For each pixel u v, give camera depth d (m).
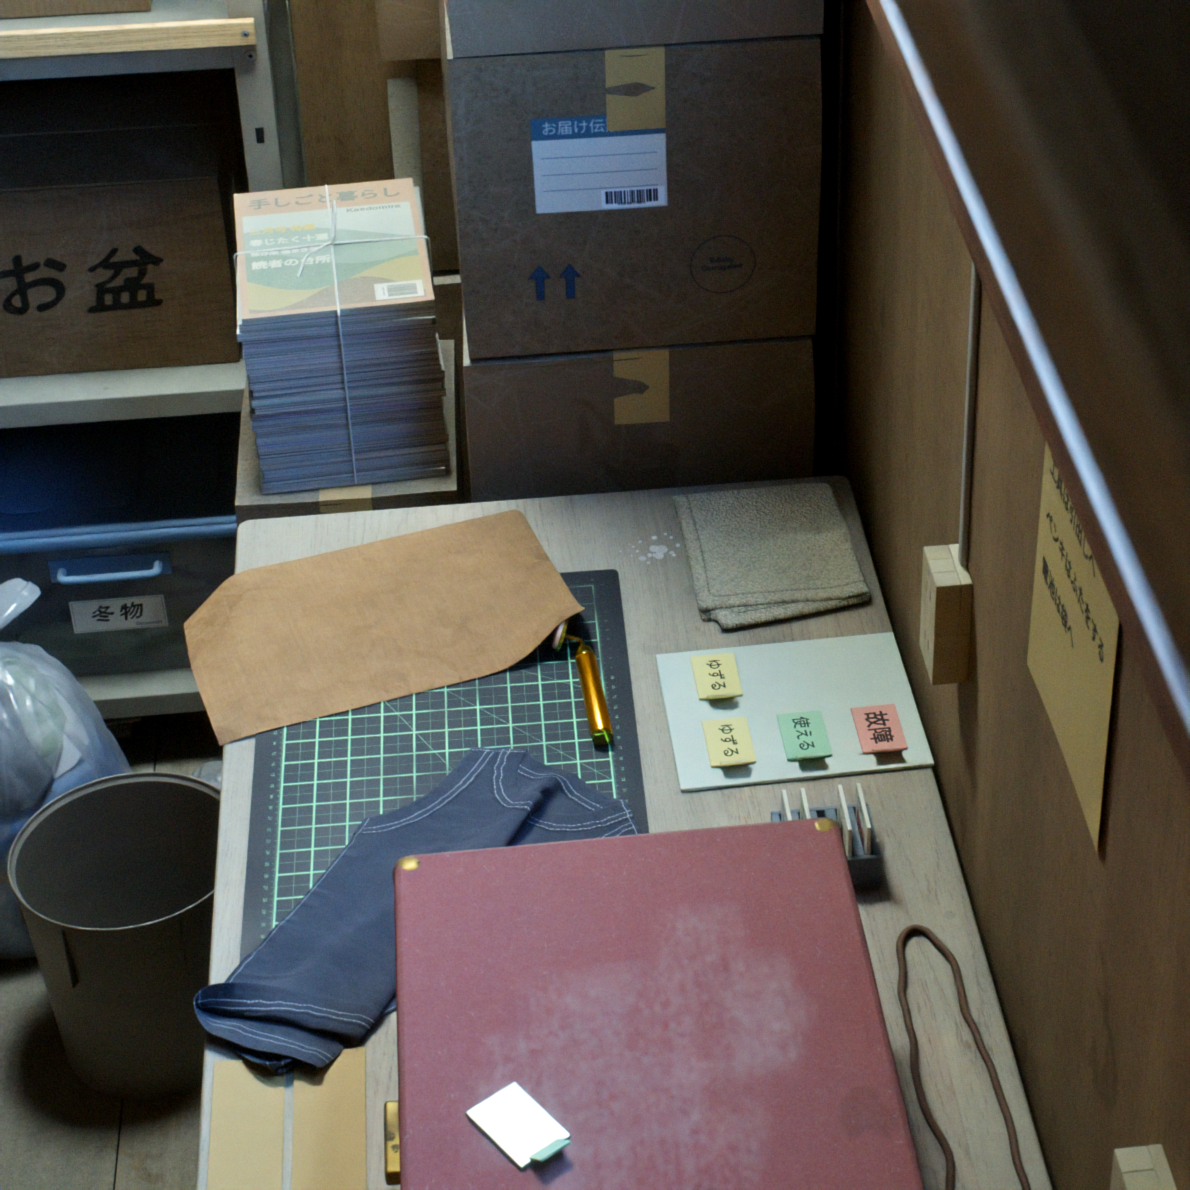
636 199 2.270
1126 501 0.236
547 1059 1.595
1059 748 1.634
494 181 2.244
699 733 2.080
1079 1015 1.631
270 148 2.791
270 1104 1.754
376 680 2.135
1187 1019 1.370
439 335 2.855
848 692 2.124
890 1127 1.551
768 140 2.261
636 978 1.653
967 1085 1.774
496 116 2.212
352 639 2.181
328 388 2.500
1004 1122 1.746
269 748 2.064
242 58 2.732
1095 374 0.244
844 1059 1.596
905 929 1.892
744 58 2.219
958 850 2.022
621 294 2.320
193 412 2.952
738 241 2.309
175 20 2.766
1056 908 1.677
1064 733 1.603
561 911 1.704
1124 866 1.485
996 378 1.747
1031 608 1.687
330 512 2.543
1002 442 1.742
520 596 2.232
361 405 2.515
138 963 2.644
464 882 1.727
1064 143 0.269
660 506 2.354
